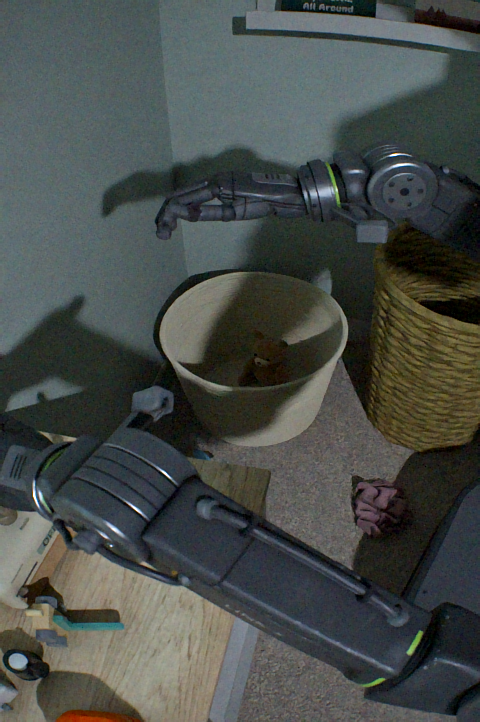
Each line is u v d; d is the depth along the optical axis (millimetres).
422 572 947
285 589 306
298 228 1400
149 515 313
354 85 1073
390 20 851
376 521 1252
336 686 1010
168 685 497
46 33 650
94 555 598
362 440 1435
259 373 1493
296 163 1253
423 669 295
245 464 1387
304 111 1143
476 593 912
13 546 516
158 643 530
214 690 501
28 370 841
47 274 850
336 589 314
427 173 497
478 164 1163
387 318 1143
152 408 398
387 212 525
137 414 403
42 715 455
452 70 998
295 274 1522
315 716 962
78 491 308
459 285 1355
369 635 302
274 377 1487
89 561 592
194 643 531
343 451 1413
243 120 1185
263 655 1061
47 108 730
